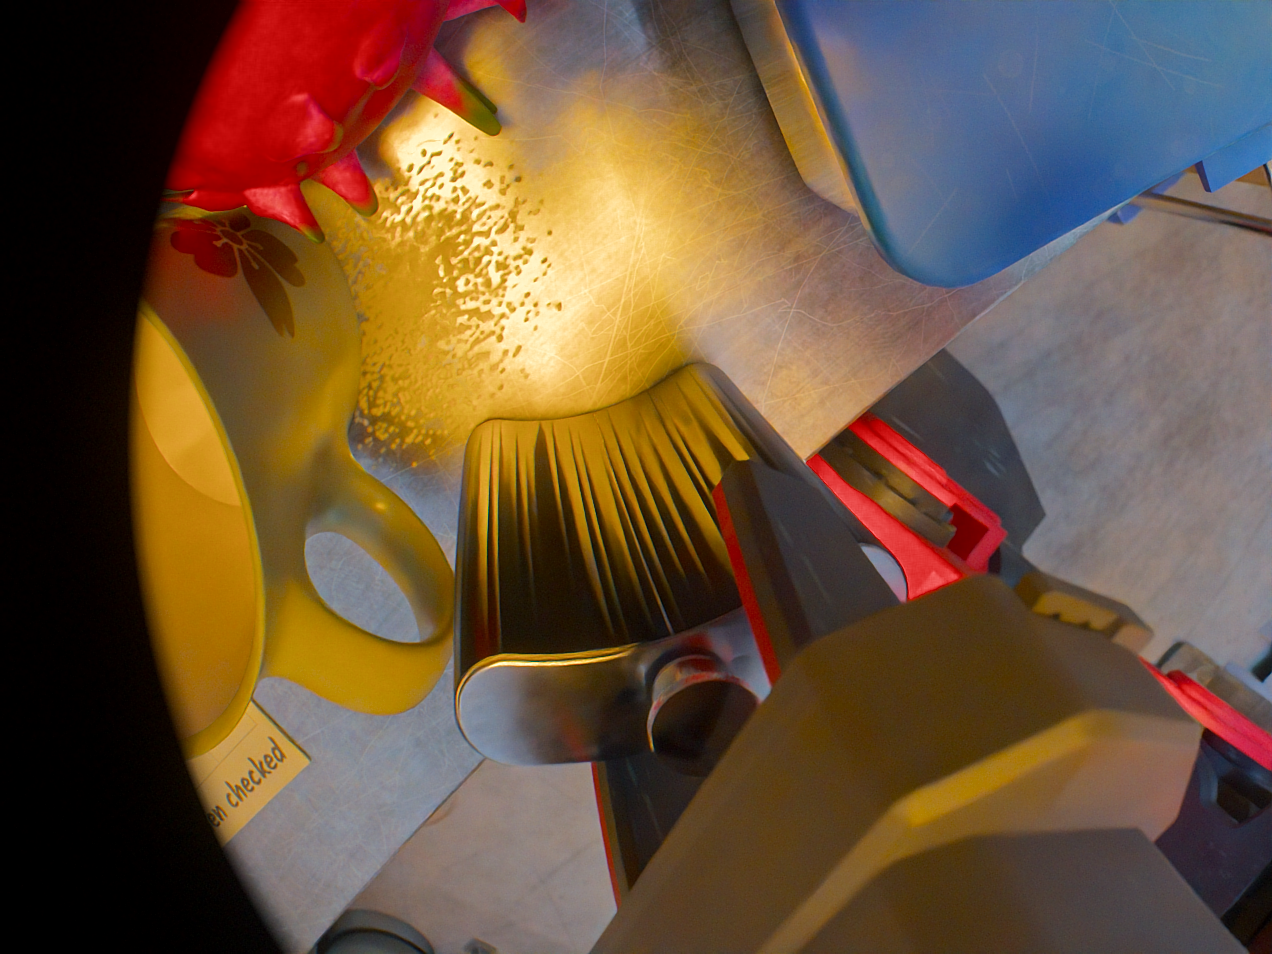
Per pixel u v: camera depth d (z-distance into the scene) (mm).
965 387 1130
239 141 83
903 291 278
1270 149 242
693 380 228
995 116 179
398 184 167
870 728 76
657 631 133
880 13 154
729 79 217
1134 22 190
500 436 196
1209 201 1503
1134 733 84
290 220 109
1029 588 94
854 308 269
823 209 251
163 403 127
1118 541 1669
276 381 102
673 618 136
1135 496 1653
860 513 566
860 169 166
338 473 149
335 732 191
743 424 197
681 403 218
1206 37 205
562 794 1116
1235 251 1587
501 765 1035
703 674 126
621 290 221
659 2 195
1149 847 97
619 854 115
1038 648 85
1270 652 2194
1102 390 1507
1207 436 1720
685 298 234
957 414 1137
